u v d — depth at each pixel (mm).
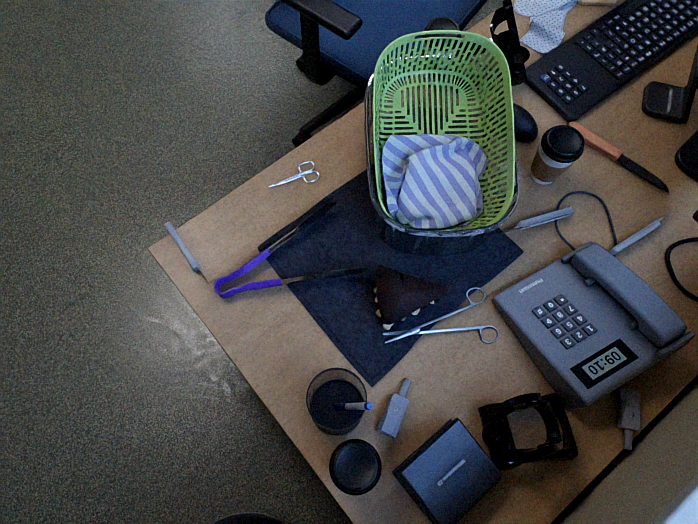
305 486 1480
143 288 1672
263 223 941
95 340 1613
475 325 882
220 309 886
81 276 1683
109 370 1583
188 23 2038
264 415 1543
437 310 881
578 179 979
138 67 1964
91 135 1861
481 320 885
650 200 966
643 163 993
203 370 1586
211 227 937
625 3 1105
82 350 1603
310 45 1332
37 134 1859
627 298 809
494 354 865
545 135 892
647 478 711
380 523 778
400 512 783
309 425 823
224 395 1562
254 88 1940
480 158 931
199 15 2052
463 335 876
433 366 857
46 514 1450
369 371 849
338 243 925
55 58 1972
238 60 1982
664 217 949
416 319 875
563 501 792
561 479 802
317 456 808
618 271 835
